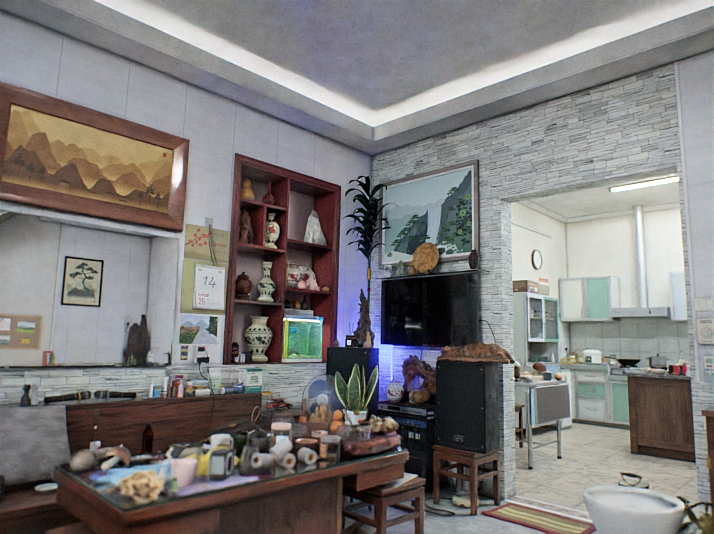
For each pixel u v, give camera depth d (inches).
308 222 174.28
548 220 308.01
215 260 144.12
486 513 130.33
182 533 68.74
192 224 140.15
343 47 139.77
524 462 189.19
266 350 157.93
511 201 158.10
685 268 119.04
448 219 166.92
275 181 169.70
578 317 300.03
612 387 274.01
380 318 183.08
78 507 74.98
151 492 66.22
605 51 128.26
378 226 189.09
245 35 135.15
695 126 121.04
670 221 284.20
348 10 123.86
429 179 174.33
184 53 131.64
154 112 134.88
